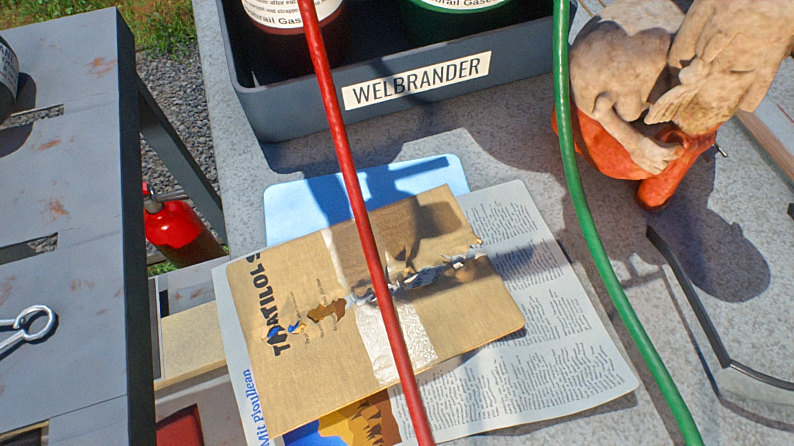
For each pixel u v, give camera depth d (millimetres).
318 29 329
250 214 457
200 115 1517
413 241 426
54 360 334
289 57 501
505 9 492
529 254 425
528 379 367
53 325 346
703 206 446
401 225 432
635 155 374
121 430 310
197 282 944
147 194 933
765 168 464
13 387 325
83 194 401
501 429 359
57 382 326
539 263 421
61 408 318
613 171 415
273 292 405
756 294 403
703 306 361
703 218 440
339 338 385
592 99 380
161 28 1710
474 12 478
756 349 382
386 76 463
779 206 444
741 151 475
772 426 354
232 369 387
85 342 339
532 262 421
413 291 404
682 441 351
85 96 455
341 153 360
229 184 474
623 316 370
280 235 441
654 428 356
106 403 319
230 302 416
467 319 385
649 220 441
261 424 365
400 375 349
